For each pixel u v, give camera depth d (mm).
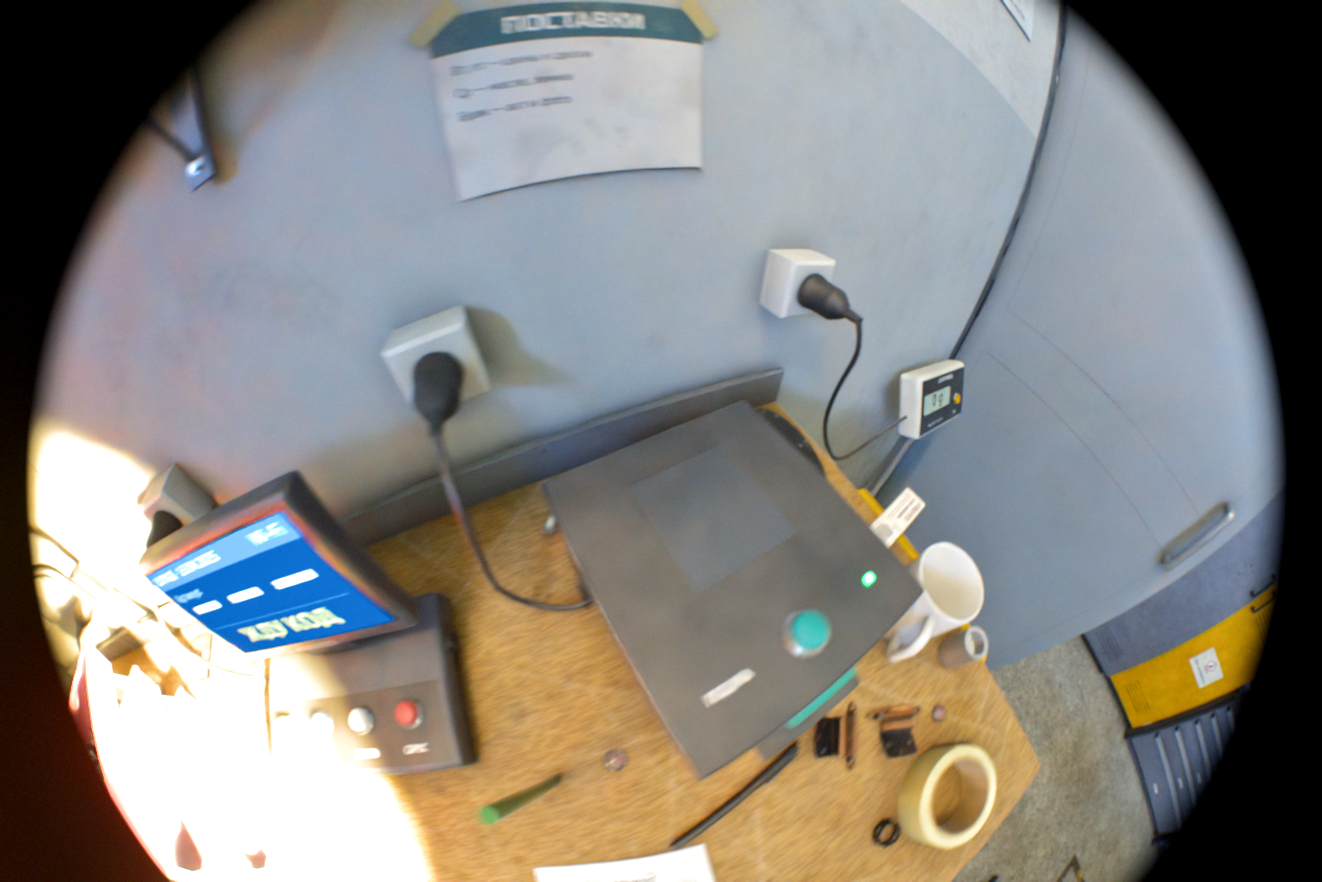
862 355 582
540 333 319
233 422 193
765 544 219
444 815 202
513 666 300
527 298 286
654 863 190
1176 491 238
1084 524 506
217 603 146
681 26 134
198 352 133
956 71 166
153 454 134
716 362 450
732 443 274
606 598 199
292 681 223
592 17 114
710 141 229
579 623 330
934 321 604
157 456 139
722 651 180
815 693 162
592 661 307
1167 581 257
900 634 285
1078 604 529
